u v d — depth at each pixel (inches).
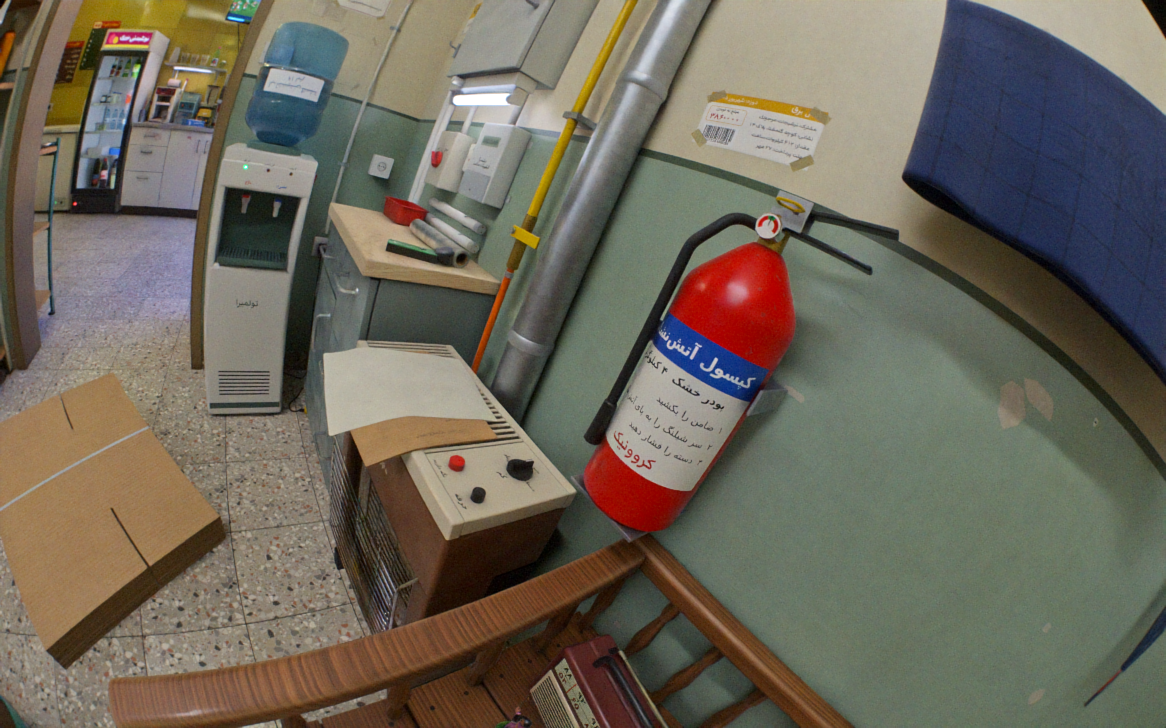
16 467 12.53
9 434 13.14
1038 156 6.35
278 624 27.49
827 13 13.89
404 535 21.20
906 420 14.09
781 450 18.47
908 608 12.98
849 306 15.97
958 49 7.36
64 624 9.40
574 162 28.56
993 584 10.00
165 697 5.07
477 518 17.95
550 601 16.19
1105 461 6.25
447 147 38.41
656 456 16.86
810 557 17.00
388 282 28.11
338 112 43.85
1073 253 5.92
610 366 26.33
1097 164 4.03
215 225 32.29
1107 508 5.80
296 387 58.53
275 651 25.05
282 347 46.38
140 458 27.57
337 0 32.44
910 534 13.53
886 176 13.93
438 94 48.28
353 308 30.42
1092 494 6.65
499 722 17.65
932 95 8.93
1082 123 3.97
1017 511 9.73
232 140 35.76
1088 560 6.14
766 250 14.86
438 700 17.49
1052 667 5.94
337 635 30.05
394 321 30.31
